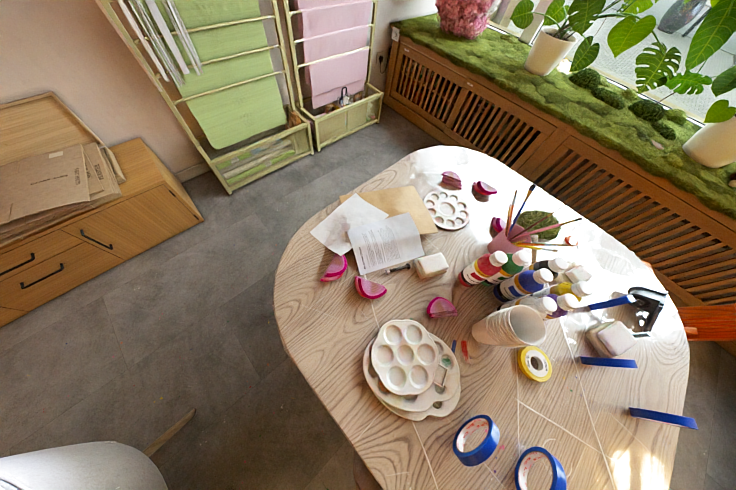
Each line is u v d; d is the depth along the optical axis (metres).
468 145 1.953
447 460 0.434
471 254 0.684
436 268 0.613
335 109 1.774
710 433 1.115
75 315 1.125
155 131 1.318
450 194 0.792
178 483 0.864
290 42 1.360
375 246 0.629
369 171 1.866
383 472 0.416
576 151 1.415
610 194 1.402
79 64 0.959
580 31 1.312
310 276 0.601
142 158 1.192
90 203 0.932
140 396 0.990
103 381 1.002
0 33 0.780
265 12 1.285
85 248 1.093
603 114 1.424
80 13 0.873
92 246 1.109
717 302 1.277
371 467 0.419
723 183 1.177
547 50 1.492
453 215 0.745
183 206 1.306
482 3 1.561
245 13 1.137
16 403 0.926
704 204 1.115
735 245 1.111
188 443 0.928
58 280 1.103
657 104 1.403
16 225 0.815
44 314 1.111
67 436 0.894
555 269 0.512
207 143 1.530
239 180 1.622
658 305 0.582
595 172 1.401
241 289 1.281
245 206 1.572
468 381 0.509
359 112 1.976
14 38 0.807
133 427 0.934
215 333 1.153
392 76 2.151
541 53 1.523
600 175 1.390
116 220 1.106
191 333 1.142
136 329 1.124
